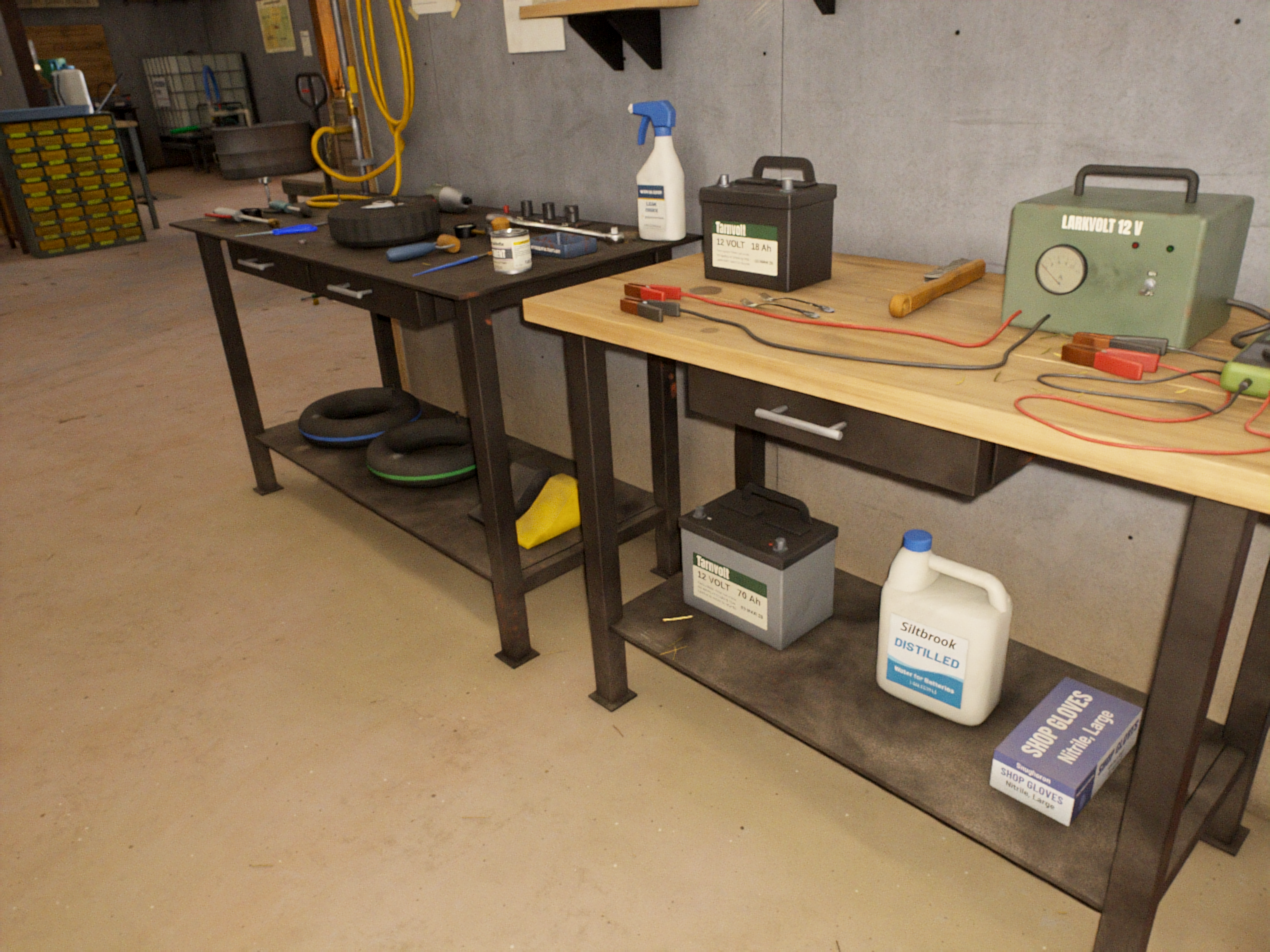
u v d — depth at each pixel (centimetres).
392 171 293.5
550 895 151.5
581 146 226.0
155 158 1359.6
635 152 213.4
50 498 307.1
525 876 155.3
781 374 123.9
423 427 271.2
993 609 145.6
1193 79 130.1
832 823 162.0
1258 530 142.8
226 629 229.1
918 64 158.2
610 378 247.0
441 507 238.9
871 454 124.7
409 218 213.1
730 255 161.3
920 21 155.5
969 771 144.0
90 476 322.2
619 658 191.1
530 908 149.4
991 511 175.9
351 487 253.3
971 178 157.9
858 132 170.5
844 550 206.2
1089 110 141.1
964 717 152.0
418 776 178.4
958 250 163.8
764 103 183.4
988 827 133.7
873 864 153.5
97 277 644.0
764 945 141.0
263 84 1284.8
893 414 112.9
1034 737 140.0
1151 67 133.3
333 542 267.6
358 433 274.2
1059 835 131.7
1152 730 106.9
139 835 168.6
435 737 188.3
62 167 714.5
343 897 153.5
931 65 156.6
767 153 186.8
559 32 218.1
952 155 159.0
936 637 149.7
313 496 296.9
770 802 167.2
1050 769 133.8
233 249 254.4
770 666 170.8
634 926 145.3
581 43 214.8
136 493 306.9
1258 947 136.0
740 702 163.1
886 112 165.2
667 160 194.3
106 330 507.3
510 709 195.0
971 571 147.3
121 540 276.3
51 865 163.3
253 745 189.3
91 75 1276.5
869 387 114.2
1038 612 175.5
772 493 182.1
